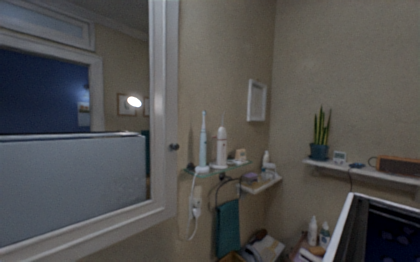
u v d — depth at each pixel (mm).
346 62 846
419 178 624
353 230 182
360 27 801
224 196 880
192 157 698
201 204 760
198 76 685
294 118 1053
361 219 197
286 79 1083
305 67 994
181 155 656
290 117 1072
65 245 401
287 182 1103
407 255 229
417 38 672
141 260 571
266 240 1067
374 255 255
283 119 1108
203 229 783
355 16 813
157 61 534
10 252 341
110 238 473
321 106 848
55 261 391
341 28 857
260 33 1005
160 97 550
